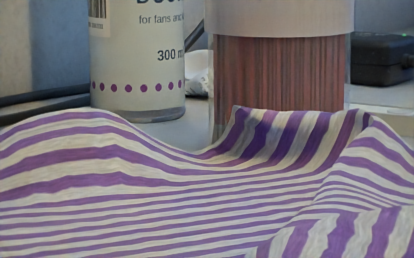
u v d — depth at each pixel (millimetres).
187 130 576
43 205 420
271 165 484
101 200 428
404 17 1057
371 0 1002
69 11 692
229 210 416
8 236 383
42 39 675
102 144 441
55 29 683
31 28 667
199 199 432
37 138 438
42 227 394
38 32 672
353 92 692
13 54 658
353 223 333
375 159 439
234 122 490
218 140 500
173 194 440
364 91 695
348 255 317
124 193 436
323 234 323
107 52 592
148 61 590
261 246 325
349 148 442
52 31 682
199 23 724
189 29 791
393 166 442
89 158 437
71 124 446
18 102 655
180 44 603
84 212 414
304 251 311
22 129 446
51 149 434
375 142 444
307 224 330
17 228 391
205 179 463
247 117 480
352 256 318
